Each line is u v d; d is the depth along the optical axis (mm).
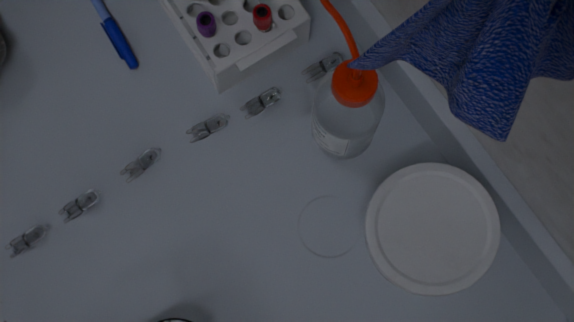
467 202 699
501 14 390
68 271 769
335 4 811
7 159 793
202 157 795
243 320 761
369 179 791
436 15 426
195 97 808
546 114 598
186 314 762
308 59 817
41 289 766
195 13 801
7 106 804
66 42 819
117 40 809
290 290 767
